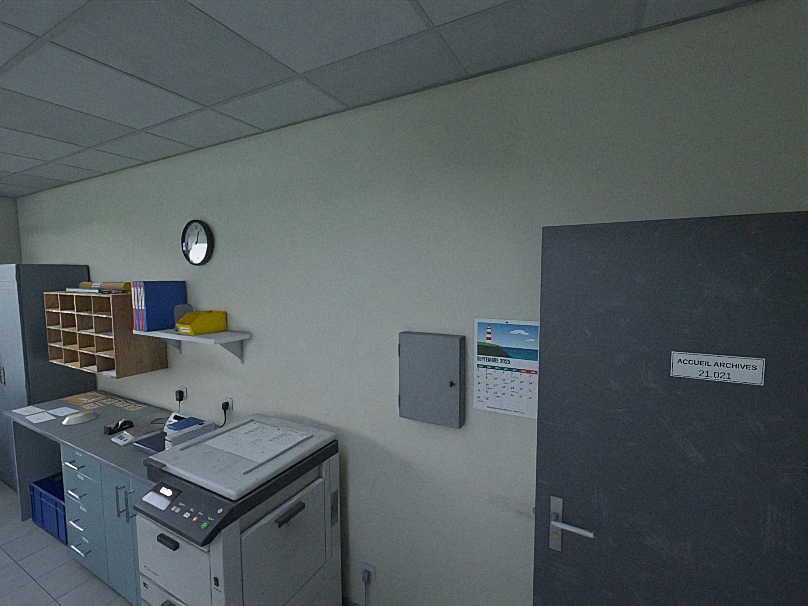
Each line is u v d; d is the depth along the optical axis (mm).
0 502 3096
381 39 1282
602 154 1331
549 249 1260
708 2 1114
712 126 1181
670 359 1120
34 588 2244
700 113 1193
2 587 2253
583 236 1208
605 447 1222
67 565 2421
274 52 1355
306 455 1687
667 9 1143
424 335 1645
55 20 1179
